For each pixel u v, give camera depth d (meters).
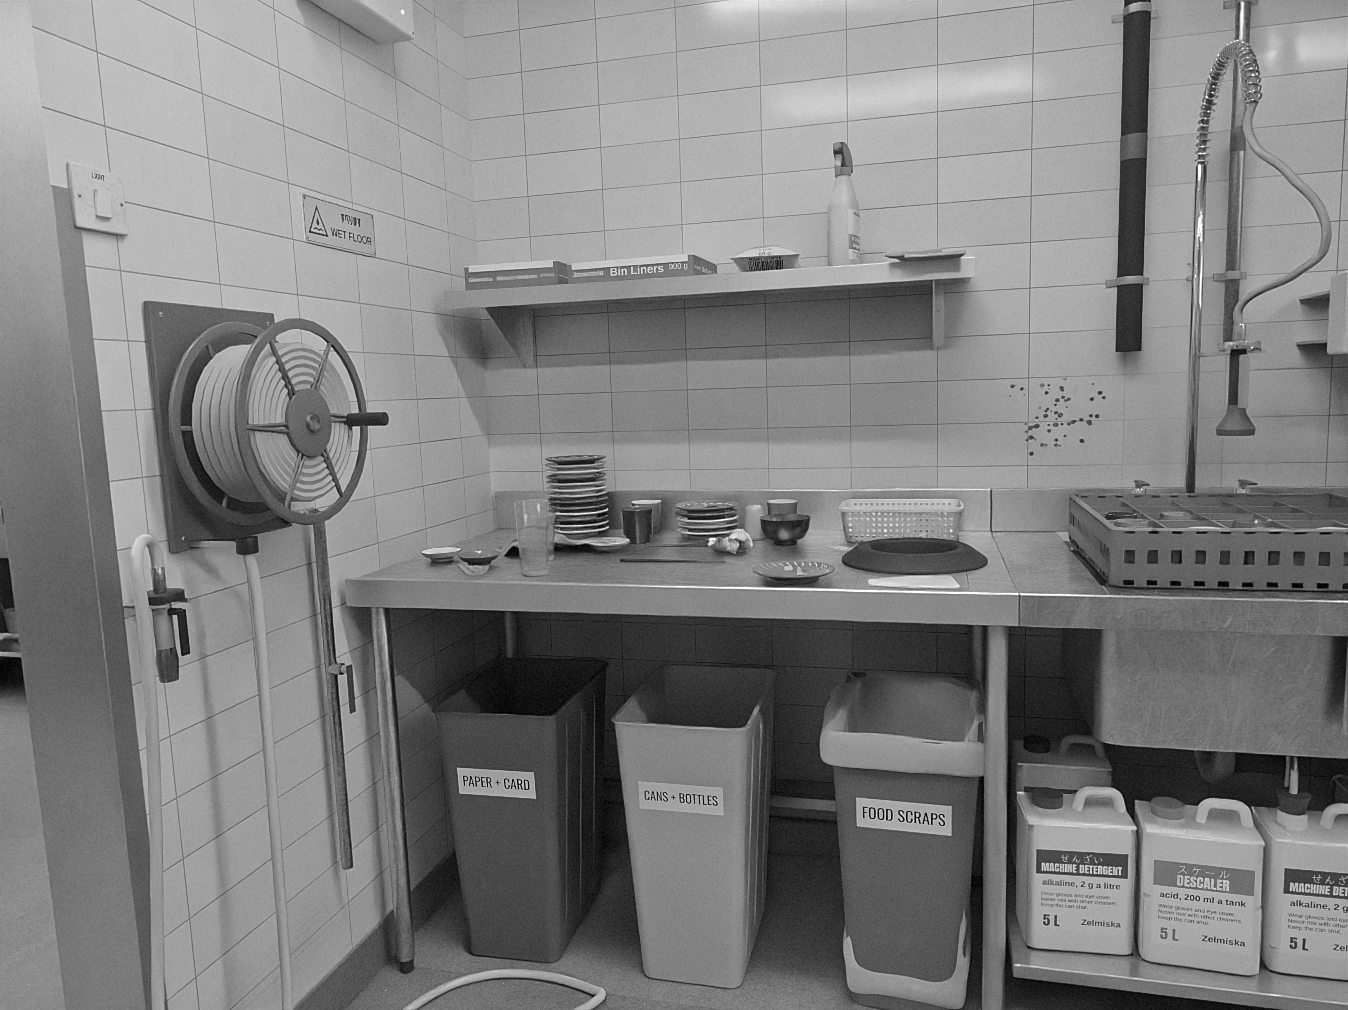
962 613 1.546
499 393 2.471
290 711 1.718
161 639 1.359
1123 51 1.968
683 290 2.039
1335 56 1.903
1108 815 1.651
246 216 1.607
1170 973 1.586
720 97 2.226
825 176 2.188
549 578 1.805
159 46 1.425
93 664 1.336
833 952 2.001
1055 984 1.870
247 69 1.610
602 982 1.927
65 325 1.271
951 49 2.084
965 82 2.085
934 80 2.101
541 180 2.365
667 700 2.207
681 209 2.284
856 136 2.159
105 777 1.358
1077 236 2.068
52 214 1.252
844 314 2.218
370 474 1.966
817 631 2.335
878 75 2.130
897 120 2.132
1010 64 2.057
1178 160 1.999
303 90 1.755
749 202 2.240
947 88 2.096
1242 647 1.536
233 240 1.577
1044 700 2.216
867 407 2.232
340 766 1.795
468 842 1.981
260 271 1.641
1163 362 2.057
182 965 1.468
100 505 1.320
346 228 1.879
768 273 1.987
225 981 1.558
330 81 1.835
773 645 2.369
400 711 2.078
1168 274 2.032
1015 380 2.140
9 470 1.329
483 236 2.425
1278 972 1.575
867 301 2.201
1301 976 1.566
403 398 2.091
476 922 2.014
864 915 1.786
